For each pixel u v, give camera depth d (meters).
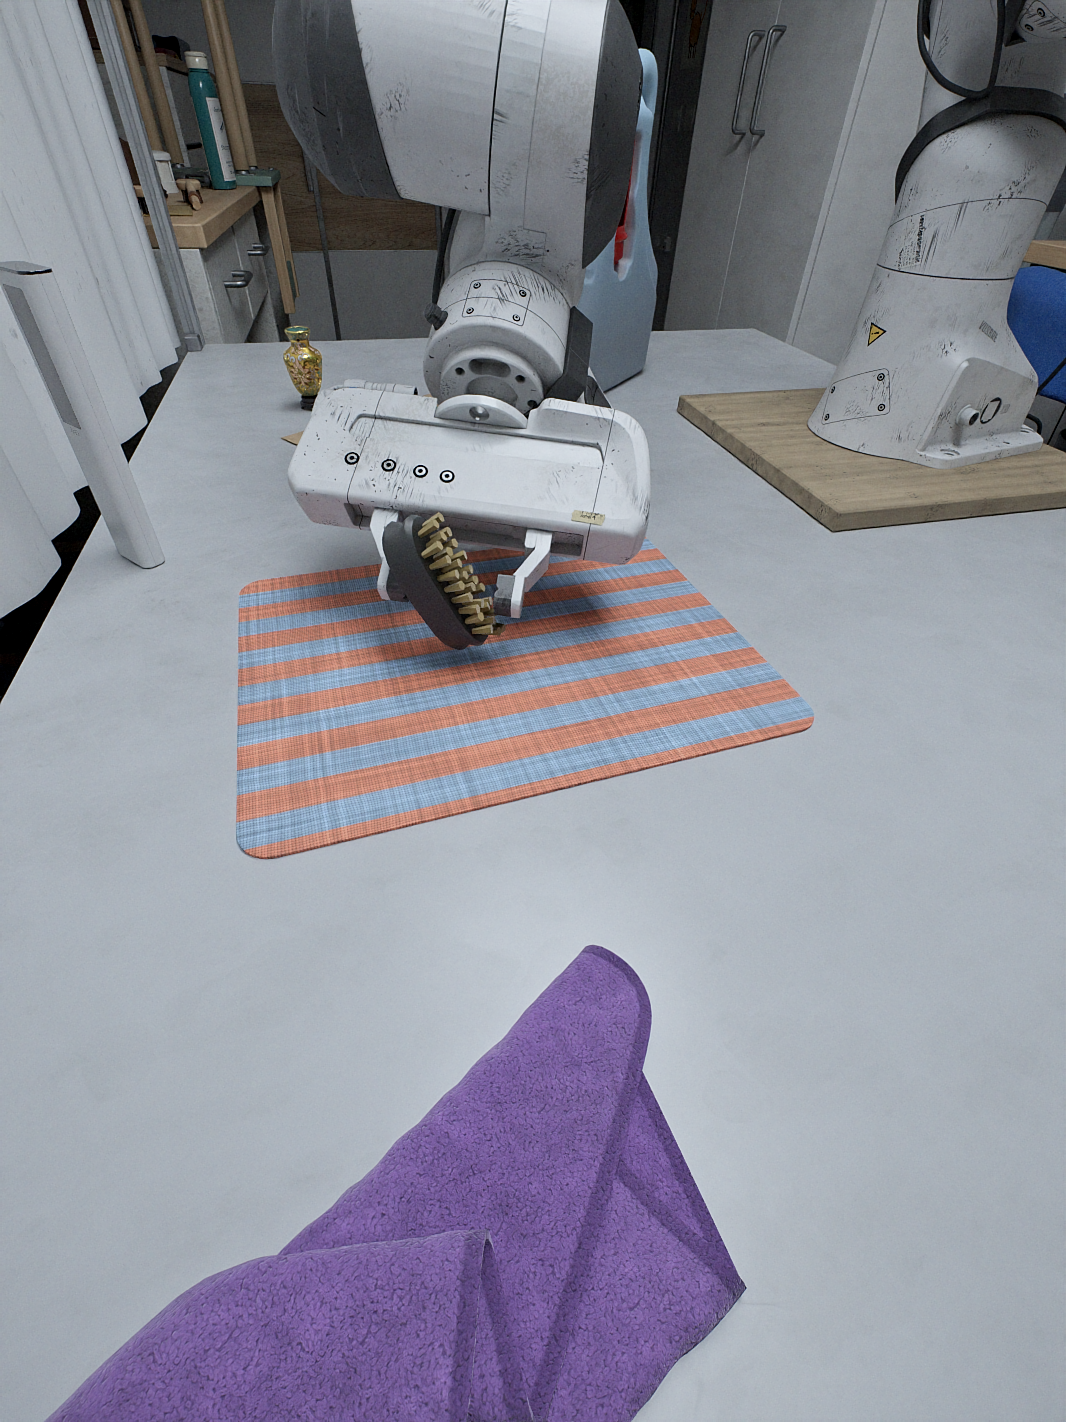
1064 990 0.241
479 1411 0.149
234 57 1.432
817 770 0.322
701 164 1.684
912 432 0.580
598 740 0.331
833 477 0.560
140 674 0.363
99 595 0.422
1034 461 0.602
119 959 0.240
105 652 0.378
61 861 0.271
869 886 0.273
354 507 0.365
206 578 0.442
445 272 2.650
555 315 0.364
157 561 0.450
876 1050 0.223
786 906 0.264
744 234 1.535
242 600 0.419
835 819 0.299
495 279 0.353
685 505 0.551
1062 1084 0.217
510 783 0.308
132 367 0.713
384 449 0.351
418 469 0.346
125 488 0.413
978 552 0.502
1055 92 0.486
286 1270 0.163
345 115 0.302
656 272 0.779
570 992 0.227
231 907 0.257
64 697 0.347
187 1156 0.195
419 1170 0.183
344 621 0.405
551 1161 0.191
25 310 0.349
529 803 0.301
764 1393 0.161
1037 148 0.465
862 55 1.130
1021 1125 0.207
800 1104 0.210
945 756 0.332
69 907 0.255
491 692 0.357
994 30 0.463
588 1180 0.188
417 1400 0.148
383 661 0.375
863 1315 0.173
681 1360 0.165
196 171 1.459
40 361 0.371
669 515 0.536
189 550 0.470
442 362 0.374
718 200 1.626
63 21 0.623
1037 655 0.401
